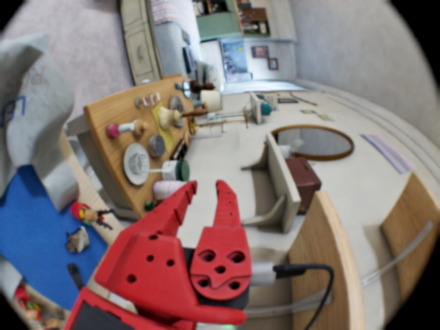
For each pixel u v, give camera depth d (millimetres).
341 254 96
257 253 304
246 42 2989
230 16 2135
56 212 156
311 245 170
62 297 97
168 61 1157
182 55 1223
